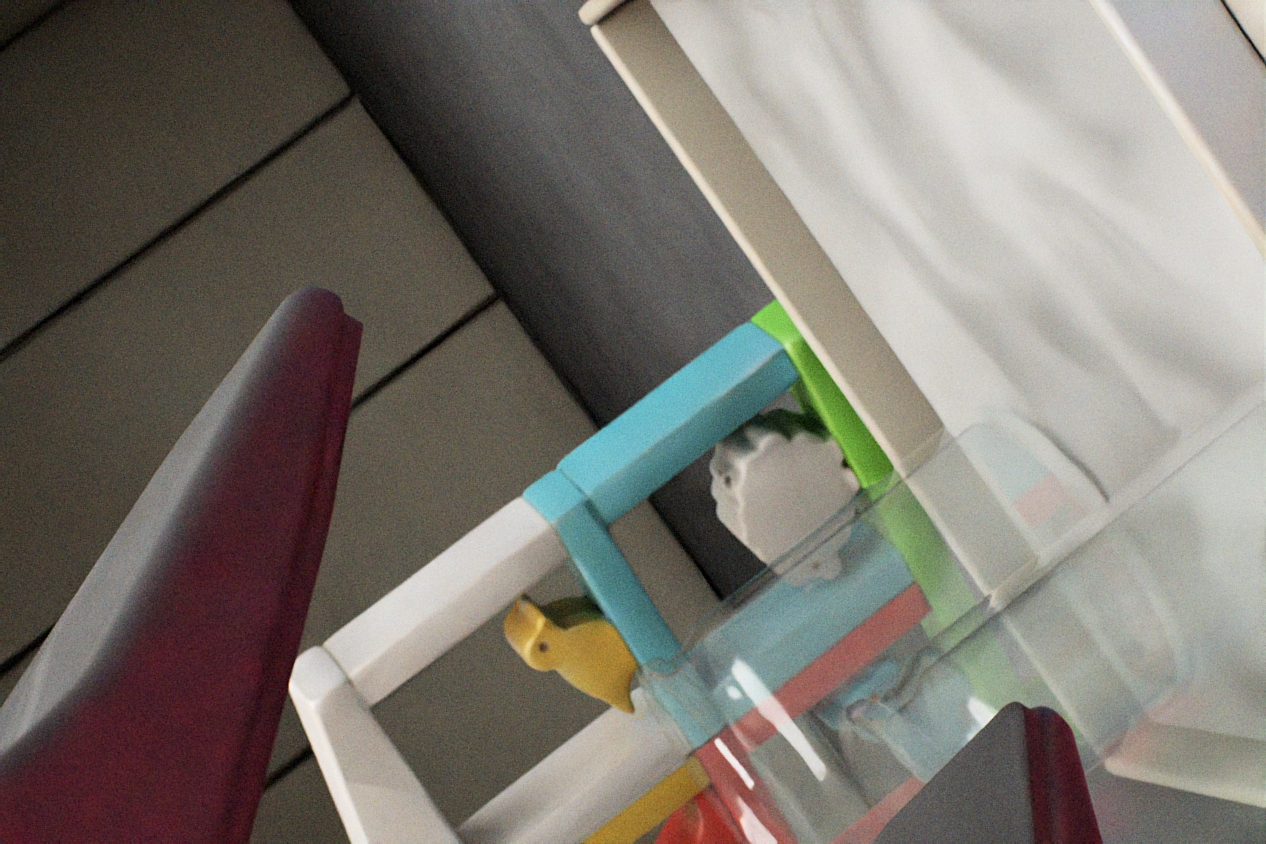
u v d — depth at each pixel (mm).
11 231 1342
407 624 745
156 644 118
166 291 1350
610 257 1144
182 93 1357
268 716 120
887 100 571
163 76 1356
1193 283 499
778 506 773
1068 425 600
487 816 784
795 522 777
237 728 118
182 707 117
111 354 1345
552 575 1367
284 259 1358
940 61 535
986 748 152
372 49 1284
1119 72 471
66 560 1337
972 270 591
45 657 138
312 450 131
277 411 131
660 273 1091
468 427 1365
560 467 766
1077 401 586
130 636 118
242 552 124
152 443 1345
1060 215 531
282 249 1359
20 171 1344
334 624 1351
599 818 779
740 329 774
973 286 597
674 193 1004
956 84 535
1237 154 428
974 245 581
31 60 1348
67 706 114
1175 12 427
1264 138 428
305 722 757
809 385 765
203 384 1350
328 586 1352
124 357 1346
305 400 133
